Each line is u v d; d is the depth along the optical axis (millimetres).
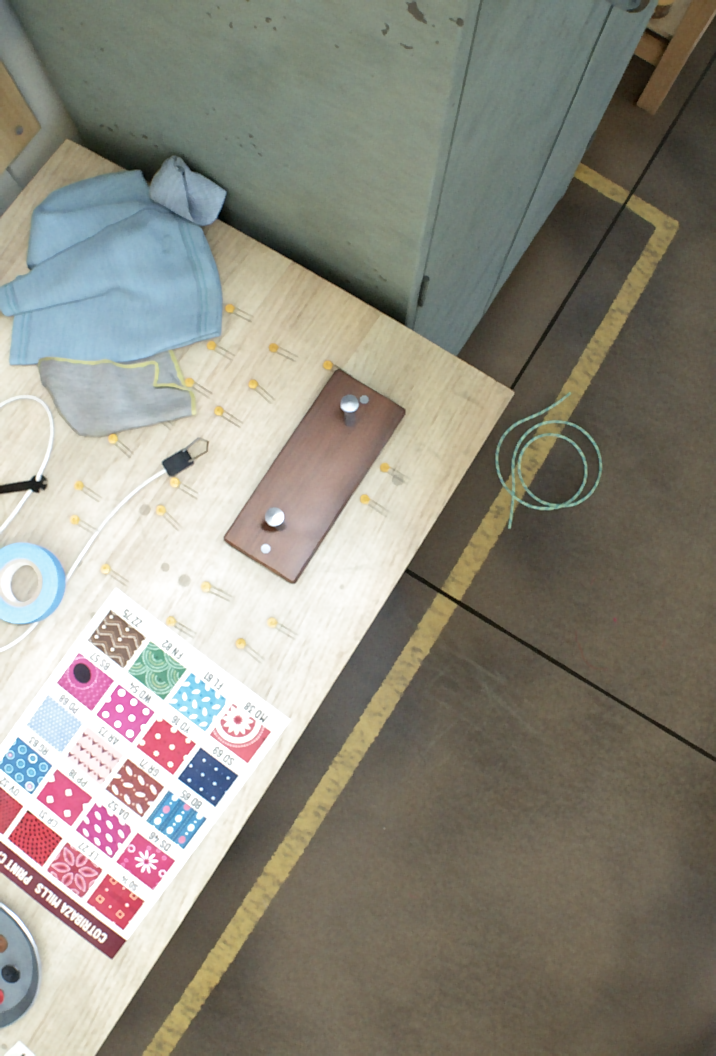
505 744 1535
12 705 641
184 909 622
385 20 376
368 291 736
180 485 680
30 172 743
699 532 1625
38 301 678
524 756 1533
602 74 1011
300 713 654
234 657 659
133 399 682
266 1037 1414
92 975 607
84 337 690
